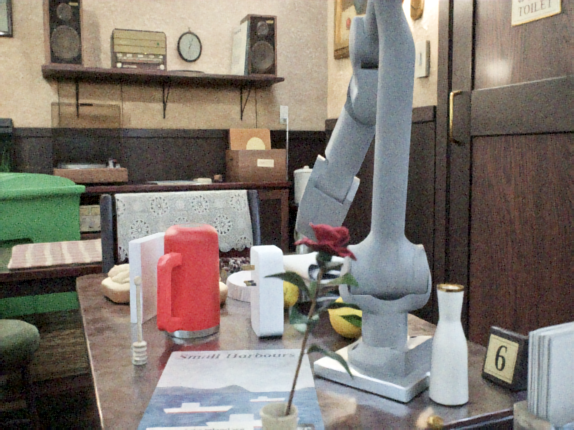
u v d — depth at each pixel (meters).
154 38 3.790
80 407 2.434
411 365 0.751
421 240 2.373
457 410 0.686
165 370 0.798
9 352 1.707
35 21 3.752
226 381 0.757
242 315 1.098
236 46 4.165
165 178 4.156
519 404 0.538
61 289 2.108
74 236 2.956
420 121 2.331
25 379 1.853
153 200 1.636
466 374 0.704
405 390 0.704
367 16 0.827
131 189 3.598
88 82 3.908
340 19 2.929
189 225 1.001
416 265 0.765
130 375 0.802
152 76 3.807
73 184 2.953
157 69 3.820
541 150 1.798
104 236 1.567
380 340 0.772
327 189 0.975
